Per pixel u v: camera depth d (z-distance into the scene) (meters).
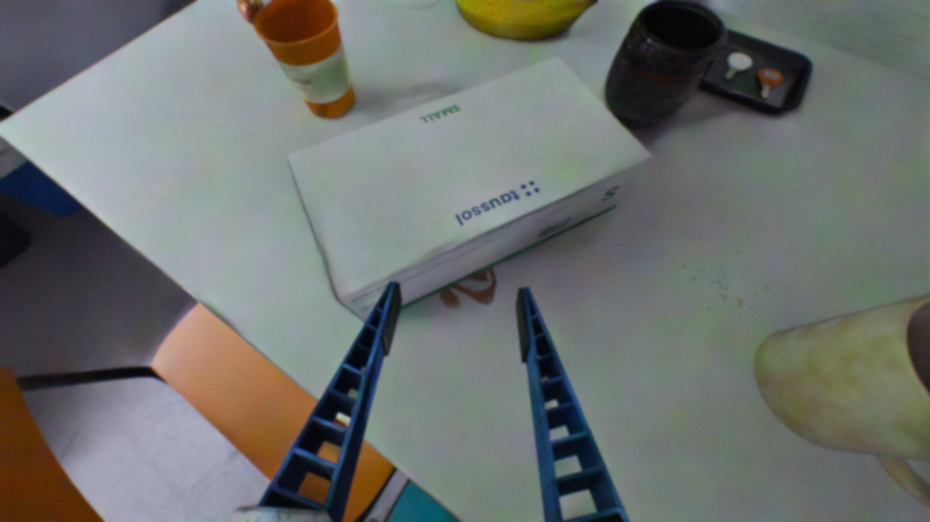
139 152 0.343
